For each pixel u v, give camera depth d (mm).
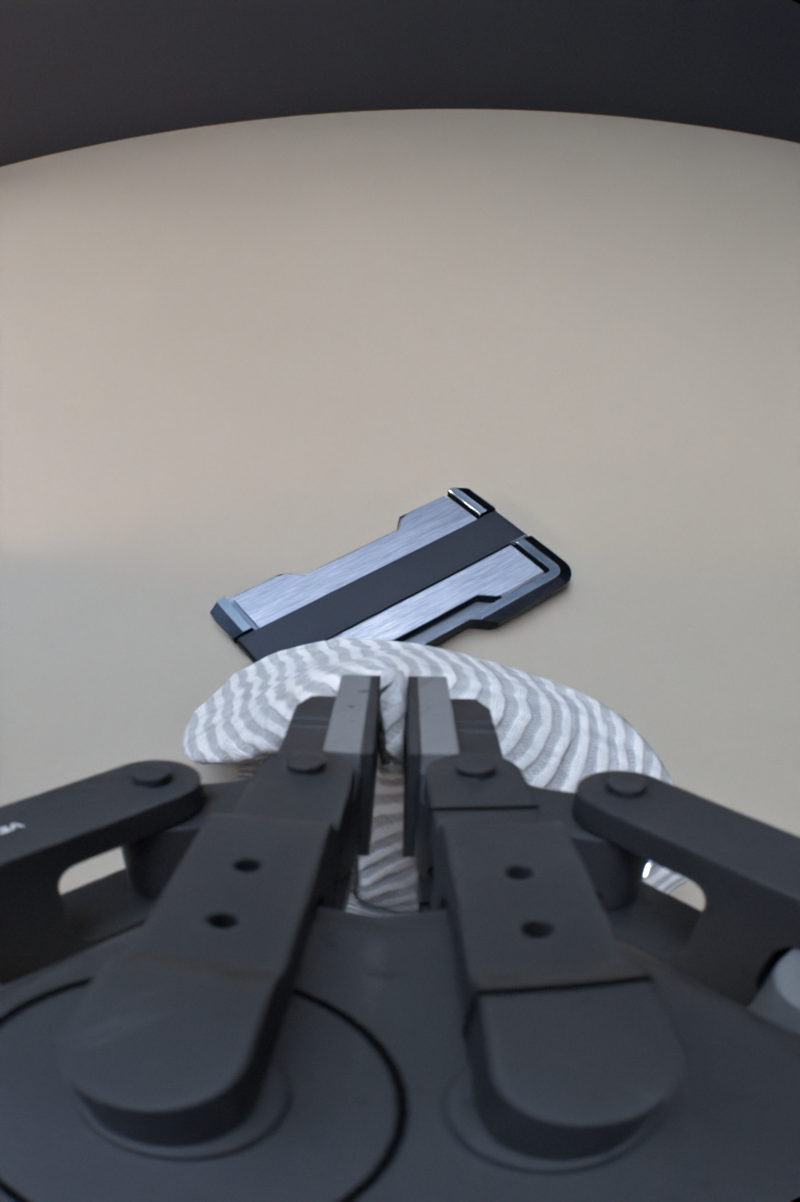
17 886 68
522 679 171
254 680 200
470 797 84
